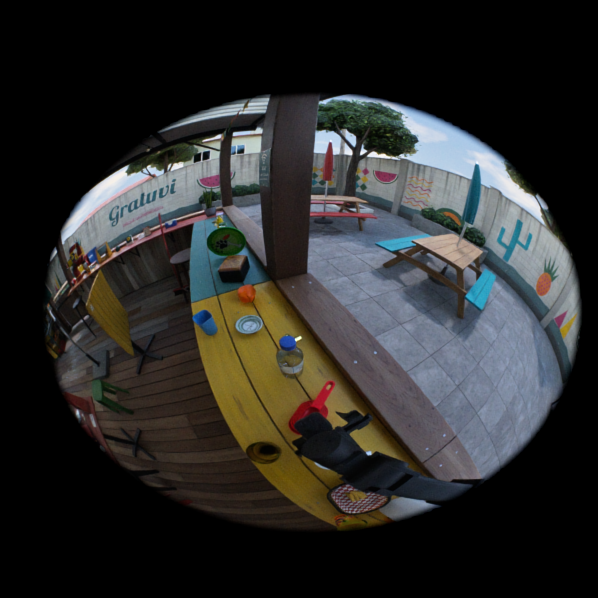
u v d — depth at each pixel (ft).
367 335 2.038
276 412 1.540
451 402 4.091
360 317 6.467
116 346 4.704
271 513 1.194
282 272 2.603
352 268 8.613
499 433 2.389
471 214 4.826
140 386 3.876
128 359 4.465
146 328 5.576
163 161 11.153
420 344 5.723
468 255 6.153
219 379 1.735
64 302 2.976
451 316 6.703
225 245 3.213
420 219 13.876
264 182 1.571
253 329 2.193
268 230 2.138
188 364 4.807
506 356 5.079
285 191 1.626
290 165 1.342
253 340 2.117
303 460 1.169
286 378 1.811
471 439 2.801
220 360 1.898
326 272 8.260
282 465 1.108
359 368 1.751
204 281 2.864
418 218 14.001
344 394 1.705
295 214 1.938
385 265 8.822
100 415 2.003
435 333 6.052
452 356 5.325
